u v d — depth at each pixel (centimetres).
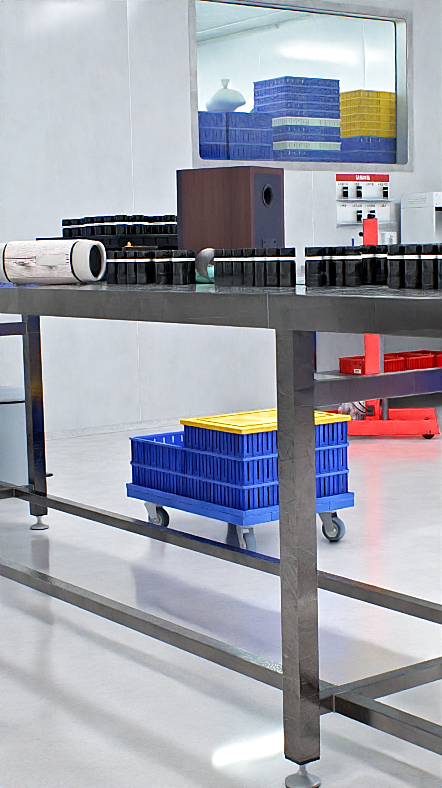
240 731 242.5
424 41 752.6
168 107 653.2
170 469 400.3
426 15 752.0
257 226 292.0
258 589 342.6
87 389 638.0
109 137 634.6
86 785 219.7
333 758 228.6
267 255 238.4
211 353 680.3
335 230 723.8
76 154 624.6
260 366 700.0
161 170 653.6
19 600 337.6
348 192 726.6
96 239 320.3
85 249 284.3
